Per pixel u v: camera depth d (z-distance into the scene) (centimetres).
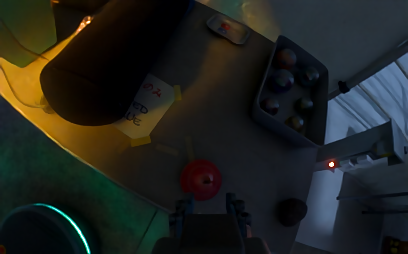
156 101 36.3
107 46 21.7
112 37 22.3
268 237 32.4
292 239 33.3
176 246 9.5
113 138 31.8
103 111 24.3
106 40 21.7
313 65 47.6
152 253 8.9
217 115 38.8
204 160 29.4
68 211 69.4
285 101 44.8
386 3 32.7
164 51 41.2
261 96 43.2
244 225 14.2
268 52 50.5
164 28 30.5
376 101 121.0
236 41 45.7
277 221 34.0
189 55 42.5
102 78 21.4
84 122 25.4
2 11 16.3
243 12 65.8
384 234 97.1
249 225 15.2
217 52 45.1
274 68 48.1
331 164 88.6
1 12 16.2
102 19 22.4
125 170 30.5
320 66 46.8
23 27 22.8
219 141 36.9
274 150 39.4
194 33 45.7
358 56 53.4
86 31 21.3
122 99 25.2
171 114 36.3
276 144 40.1
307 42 63.6
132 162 31.3
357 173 122.8
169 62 40.4
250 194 34.7
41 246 49.1
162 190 31.0
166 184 31.6
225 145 36.9
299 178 38.7
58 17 37.5
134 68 25.8
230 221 9.1
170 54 41.3
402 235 103.4
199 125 37.0
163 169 32.3
